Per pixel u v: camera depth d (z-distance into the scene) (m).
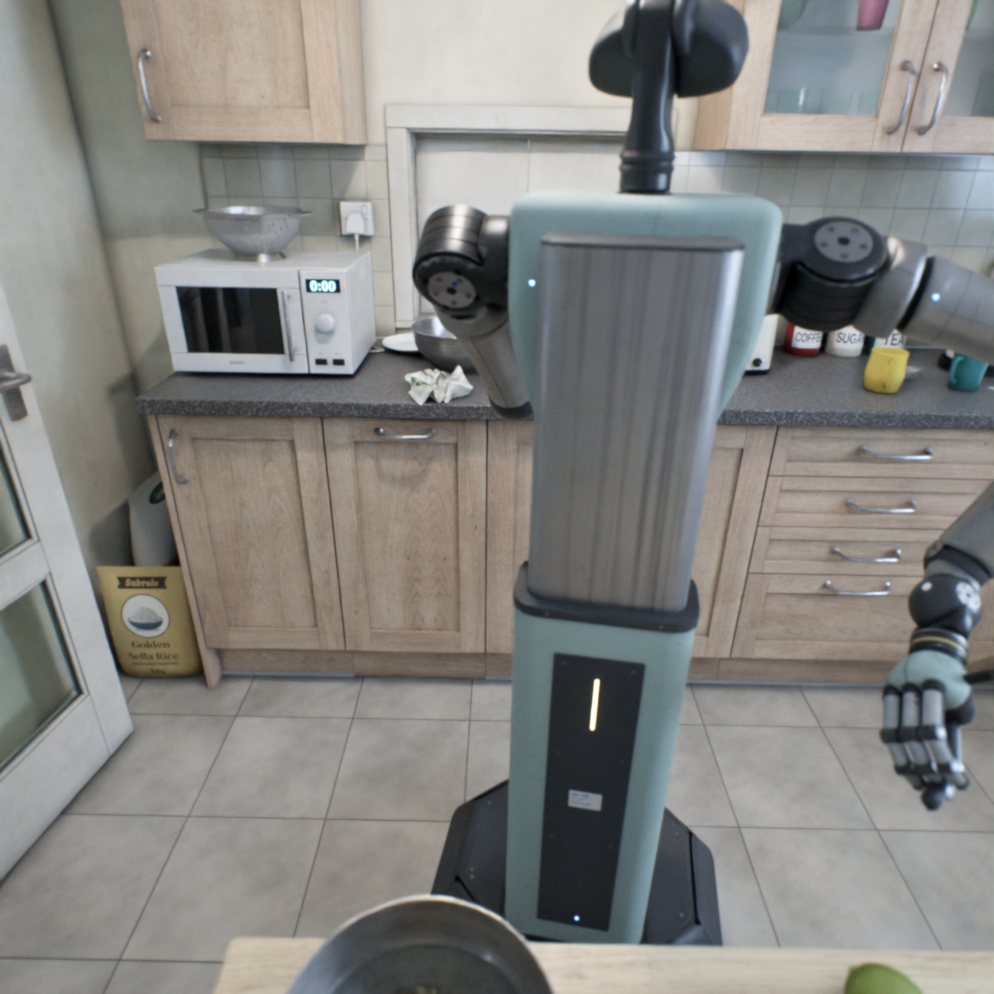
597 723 0.923
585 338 0.720
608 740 0.932
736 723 1.962
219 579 1.893
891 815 1.696
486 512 1.819
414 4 1.783
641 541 0.812
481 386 1.740
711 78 0.778
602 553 0.828
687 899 1.231
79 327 1.939
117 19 1.805
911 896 1.511
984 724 1.973
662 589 0.835
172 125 1.627
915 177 1.943
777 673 2.090
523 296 0.828
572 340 0.723
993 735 1.936
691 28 0.744
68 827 1.632
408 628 1.960
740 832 1.647
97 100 1.888
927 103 1.591
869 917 1.468
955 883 1.540
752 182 1.953
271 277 1.664
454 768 1.805
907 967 0.662
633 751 0.934
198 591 1.902
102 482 2.065
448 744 1.877
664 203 0.765
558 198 0.785
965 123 1.608
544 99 1.875
